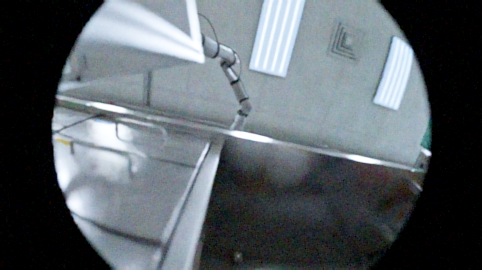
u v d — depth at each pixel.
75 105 0.573
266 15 2.201
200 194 0.370
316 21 2.289
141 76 2.559
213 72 2.551
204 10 2.248
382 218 0.782
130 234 0.221
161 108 2.741
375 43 2.364
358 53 2.428
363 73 2.535
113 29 0.112
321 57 2.467
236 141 0.624
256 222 0.766
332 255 0.876
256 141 0.624
